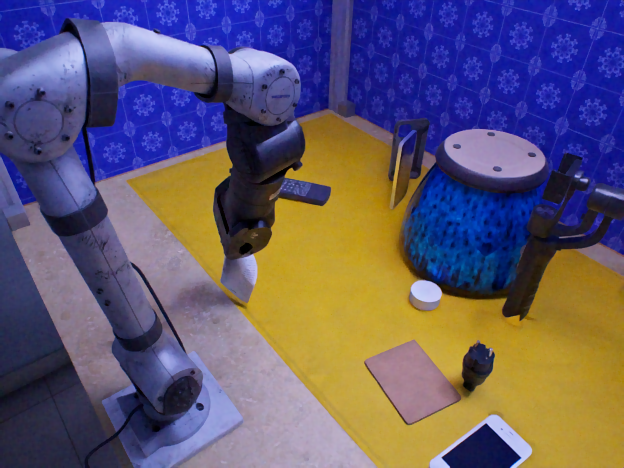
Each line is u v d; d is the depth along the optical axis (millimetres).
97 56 342
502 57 986
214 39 1112
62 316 800
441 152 809
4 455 1341
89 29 344
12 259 1289
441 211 804
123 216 1017
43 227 983
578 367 739
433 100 1171
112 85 354
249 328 788
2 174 941
